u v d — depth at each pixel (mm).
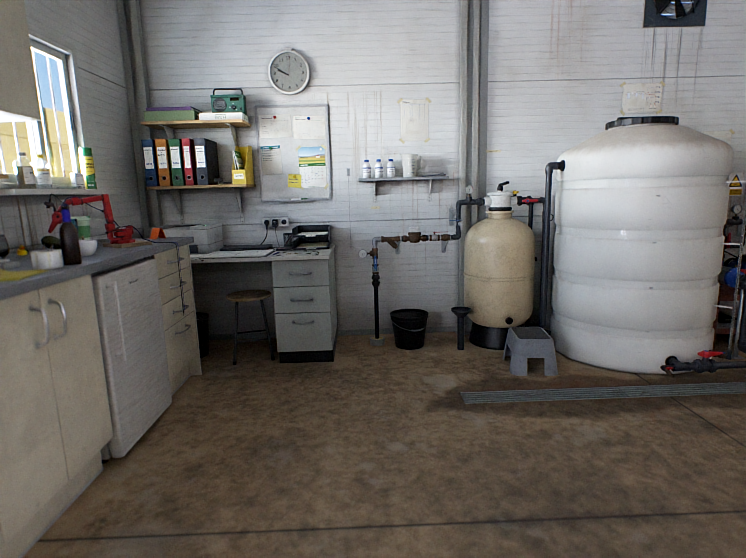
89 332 1858
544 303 3259
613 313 2897
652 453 2042
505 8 3440
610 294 2890
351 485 1879
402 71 3500
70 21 2769
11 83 1866
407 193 3663
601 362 2988
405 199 3670
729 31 3505
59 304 1627
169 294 2632
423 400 2621
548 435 2214
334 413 2496
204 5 3386
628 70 3538
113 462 2091
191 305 2961
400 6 3419
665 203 2685
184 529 1657
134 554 1547
